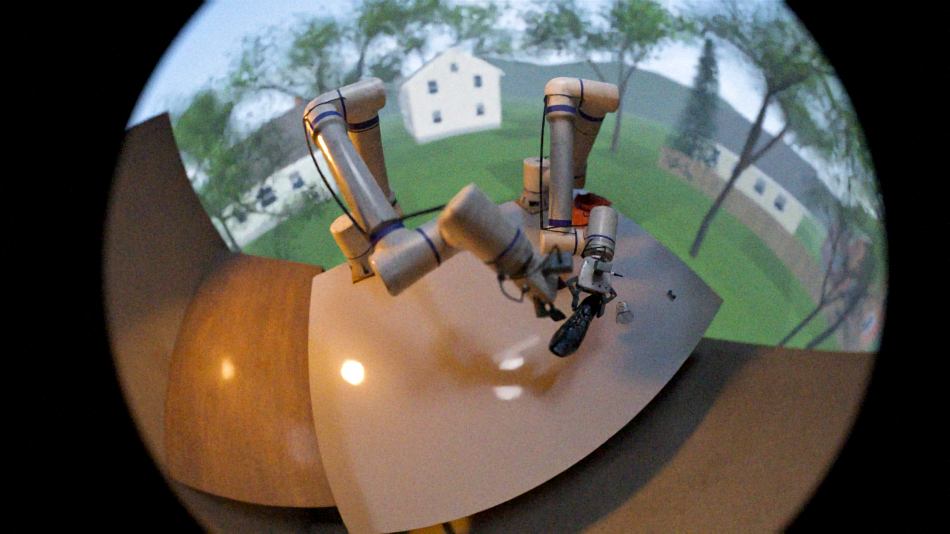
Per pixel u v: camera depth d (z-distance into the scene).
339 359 0.742
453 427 0.589
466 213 0.364
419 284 1.001
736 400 0.646
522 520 0.645
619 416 0.562
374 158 0.700
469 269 1.048
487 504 0.411
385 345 0.793
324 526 0.495
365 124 0.566
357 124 0.552
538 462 0.499
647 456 0.739
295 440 0.588
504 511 0.730
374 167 0.731
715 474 0.372
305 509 0.550
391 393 0.663
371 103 0.519
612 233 0.638
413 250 0.429
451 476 0.476
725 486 0.273
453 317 0.875
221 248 0.930
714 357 1.076
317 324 0.855
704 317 0.752
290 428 0.616
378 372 0.715
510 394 0.660
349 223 0.875
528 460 0.506
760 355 0.739
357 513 0.334
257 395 0.601
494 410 0.626
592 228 0.664
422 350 0.780
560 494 0.751
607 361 0.703
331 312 0.903
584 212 1.055
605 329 0.791
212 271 0.760
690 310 0.791
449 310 0.899
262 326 0.883
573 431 0.555
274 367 0.784
